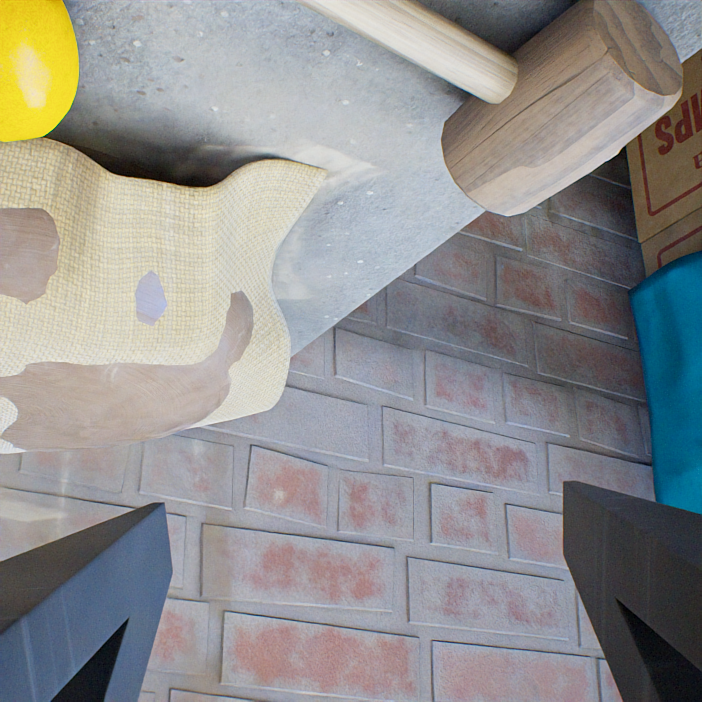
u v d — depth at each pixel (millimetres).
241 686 996
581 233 1467
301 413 1139
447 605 1134
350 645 1063
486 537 1192
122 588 112
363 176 640
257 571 1045
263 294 709
